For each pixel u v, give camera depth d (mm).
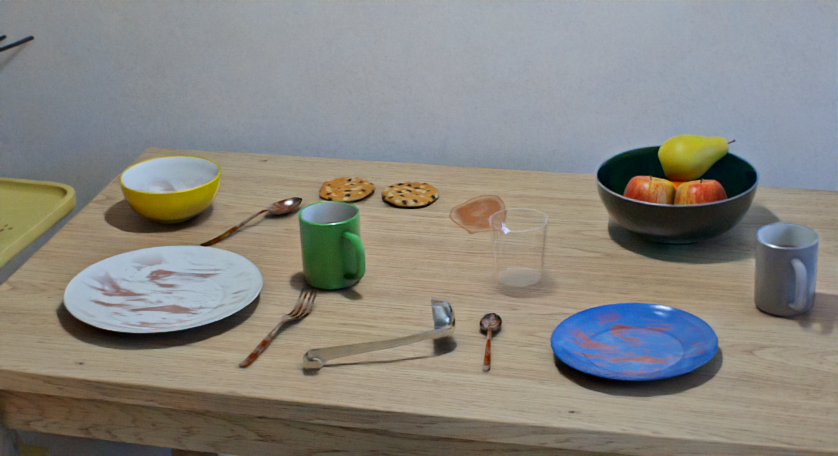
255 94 2926
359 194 2716
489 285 2438
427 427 2136
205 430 2272
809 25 2640
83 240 2631
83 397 2253
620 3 2706
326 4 2833
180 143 2998
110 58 2971
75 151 3059
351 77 2870
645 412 2108
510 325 2327
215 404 2203
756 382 2160
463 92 2830
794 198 2664
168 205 2619
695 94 2730
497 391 2170
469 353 2262
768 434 2047
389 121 2882
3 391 2335
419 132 2876
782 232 2346
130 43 2950
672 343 2251
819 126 2696
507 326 2325
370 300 2411
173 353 2294
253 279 2438
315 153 2939
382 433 2204
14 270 3188
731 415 2091
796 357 2213
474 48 2796
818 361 2200
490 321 2331
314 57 2873
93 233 2652
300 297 2400
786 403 2110
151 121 2997
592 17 2726
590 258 2502
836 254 2480
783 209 2629
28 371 2264
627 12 2708
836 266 2445
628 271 2459
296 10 2850
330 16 2839
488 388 2178
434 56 2819
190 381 2224
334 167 2850
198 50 2923
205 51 2920
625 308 2318
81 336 2347
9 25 2998
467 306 2382
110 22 2945
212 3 2884
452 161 2881
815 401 2111
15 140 3082
